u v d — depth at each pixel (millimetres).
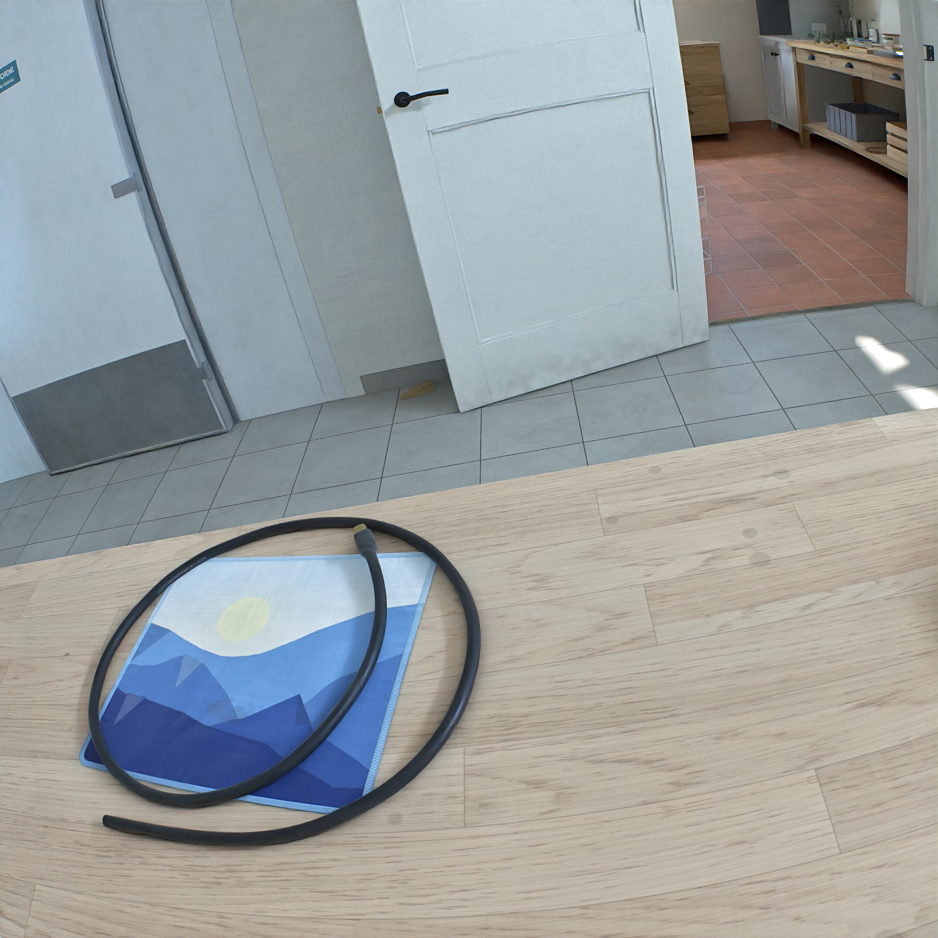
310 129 1995
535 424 2231
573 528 445
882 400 2039
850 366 2218
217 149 1991
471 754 326
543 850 280
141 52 1738
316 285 2320
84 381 2346
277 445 2411
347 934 254
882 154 3723
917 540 383
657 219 2182
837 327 2440
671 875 260
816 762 289
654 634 368
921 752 278
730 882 252
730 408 2131
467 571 429
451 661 375
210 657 399
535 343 2287
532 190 2016
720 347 2438
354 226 2209
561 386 2390
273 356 2465
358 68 1892
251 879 278
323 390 2569
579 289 2241
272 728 351
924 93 1987
